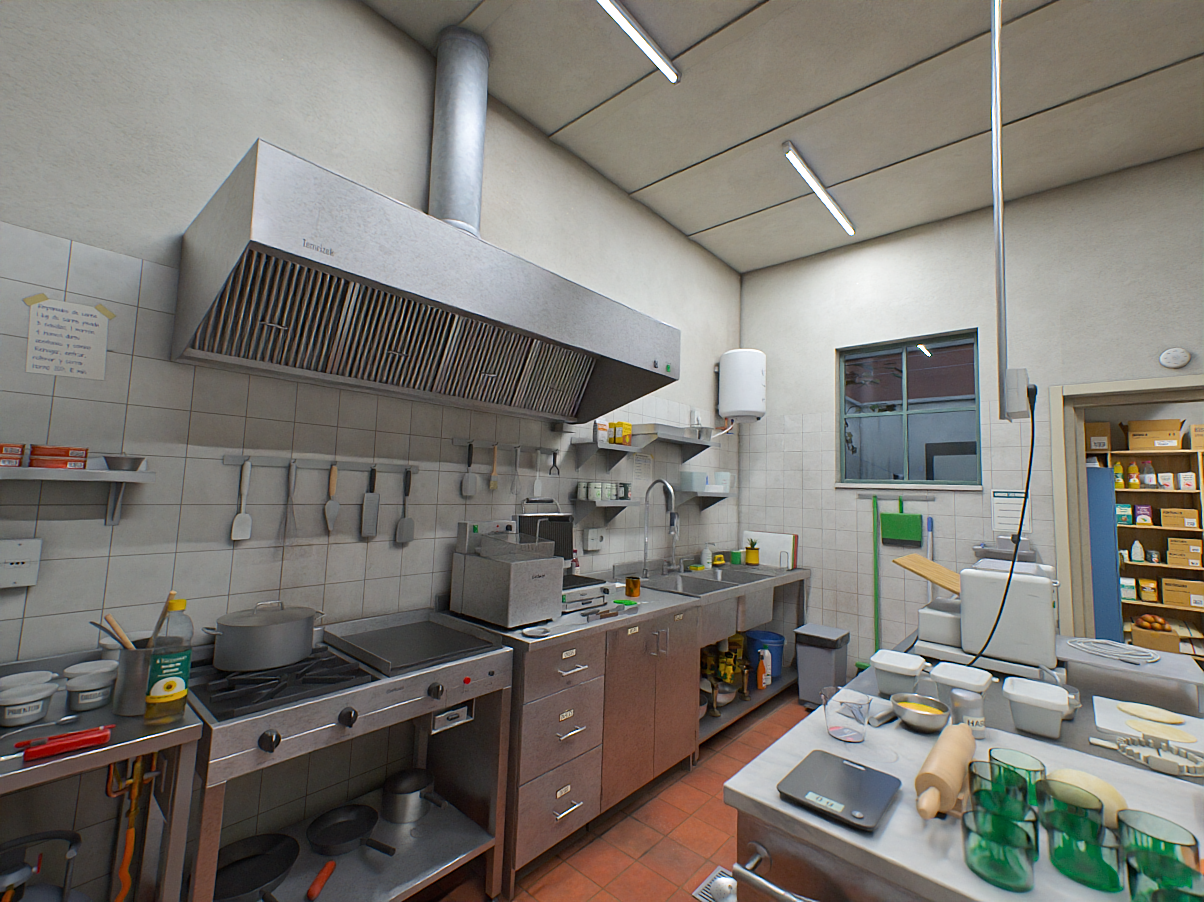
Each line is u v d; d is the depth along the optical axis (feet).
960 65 7.875
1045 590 5.479
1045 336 10.726
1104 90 8.267
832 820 3.039
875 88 8.285
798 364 14.012
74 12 5.084
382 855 5.713
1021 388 4.700
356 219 4.509
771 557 13.303
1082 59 7.745
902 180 10.683
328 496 6.602
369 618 6.877
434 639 6.503
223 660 5.147
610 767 7.365
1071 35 7.361
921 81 8.182
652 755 8.097
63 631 4.877
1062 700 4.235
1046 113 8.745
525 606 6.820
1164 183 9.839
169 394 5.480
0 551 4.524
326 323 6.626
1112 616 15.406
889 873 2.738
